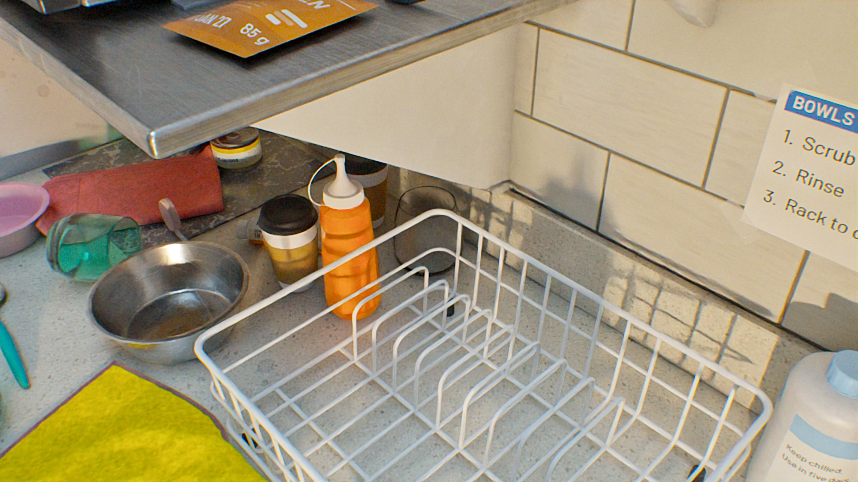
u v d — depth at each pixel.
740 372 0.674
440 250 0.777
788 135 0.552
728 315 0.656
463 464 0.641
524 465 0.640
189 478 0.600
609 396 0.668
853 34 0.489
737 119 0.579
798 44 0.519
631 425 0.674
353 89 0.593
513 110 0.765
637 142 0.662
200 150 1.104
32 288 0.845
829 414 0.505
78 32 0.539
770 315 0.636
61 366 0.743
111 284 0.779
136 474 0.609
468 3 0.583
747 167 0.590
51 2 0.527
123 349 0.762
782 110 0.547
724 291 0.661
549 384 0.716
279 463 0.555
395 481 0.628
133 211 0.952
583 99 0.687
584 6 0.641
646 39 0.609
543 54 0.700
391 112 0.636
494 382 0.688
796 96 0.534
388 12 0.567
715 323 0.671
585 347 0.758
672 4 0.525
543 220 0.787
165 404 0.695
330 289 0.772
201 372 0.734
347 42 0.516
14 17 0.568
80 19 0.562
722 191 0.618
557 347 0.758
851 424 0.499
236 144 1.033
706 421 0.677
